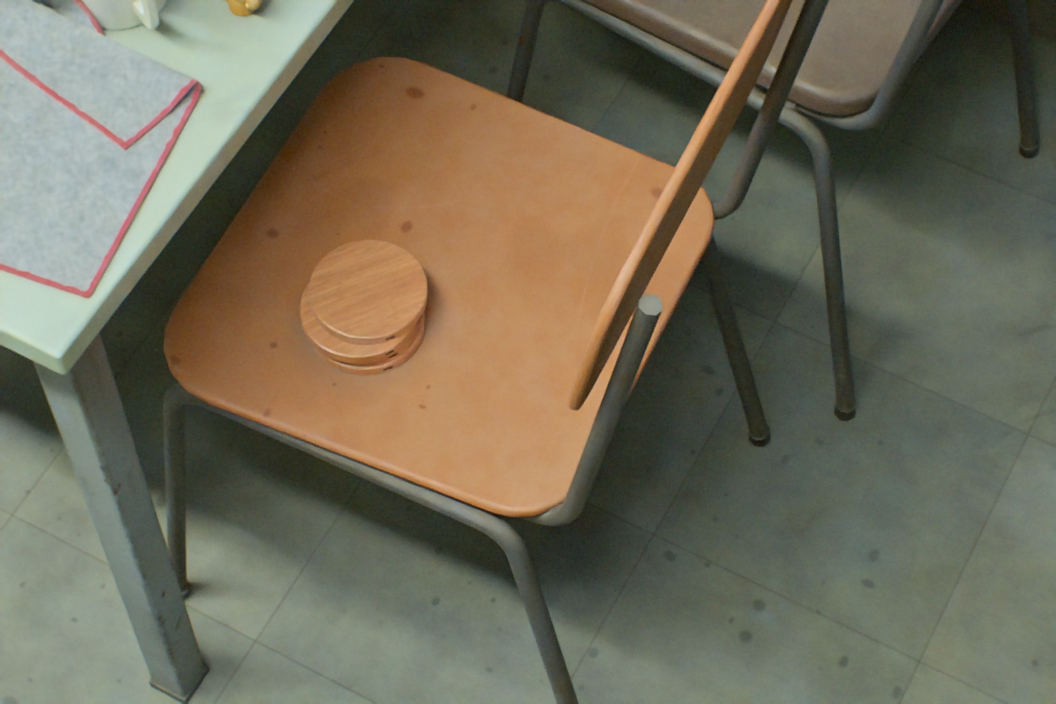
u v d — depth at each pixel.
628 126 2.508
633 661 2.148
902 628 2.170
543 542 2.218
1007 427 2.296
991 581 2.198
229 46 1.616
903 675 2.142
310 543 2.215
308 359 1.808
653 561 2.208
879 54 1.990
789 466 2.268
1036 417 2.302
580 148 1.929
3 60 1.599
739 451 2.277
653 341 1.822
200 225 2.428
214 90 1.593
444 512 1.766
